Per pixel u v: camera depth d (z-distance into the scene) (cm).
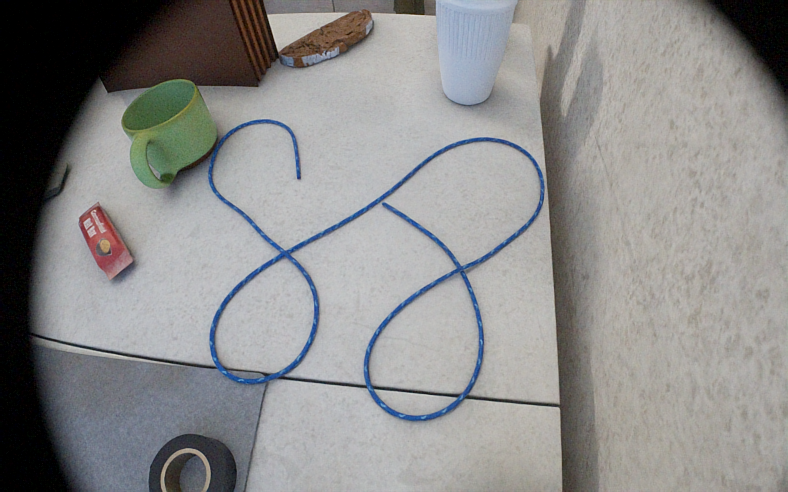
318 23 54.2
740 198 15.5
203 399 27.8
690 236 19.4
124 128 32.6
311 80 46.8
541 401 29.0
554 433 27.9
